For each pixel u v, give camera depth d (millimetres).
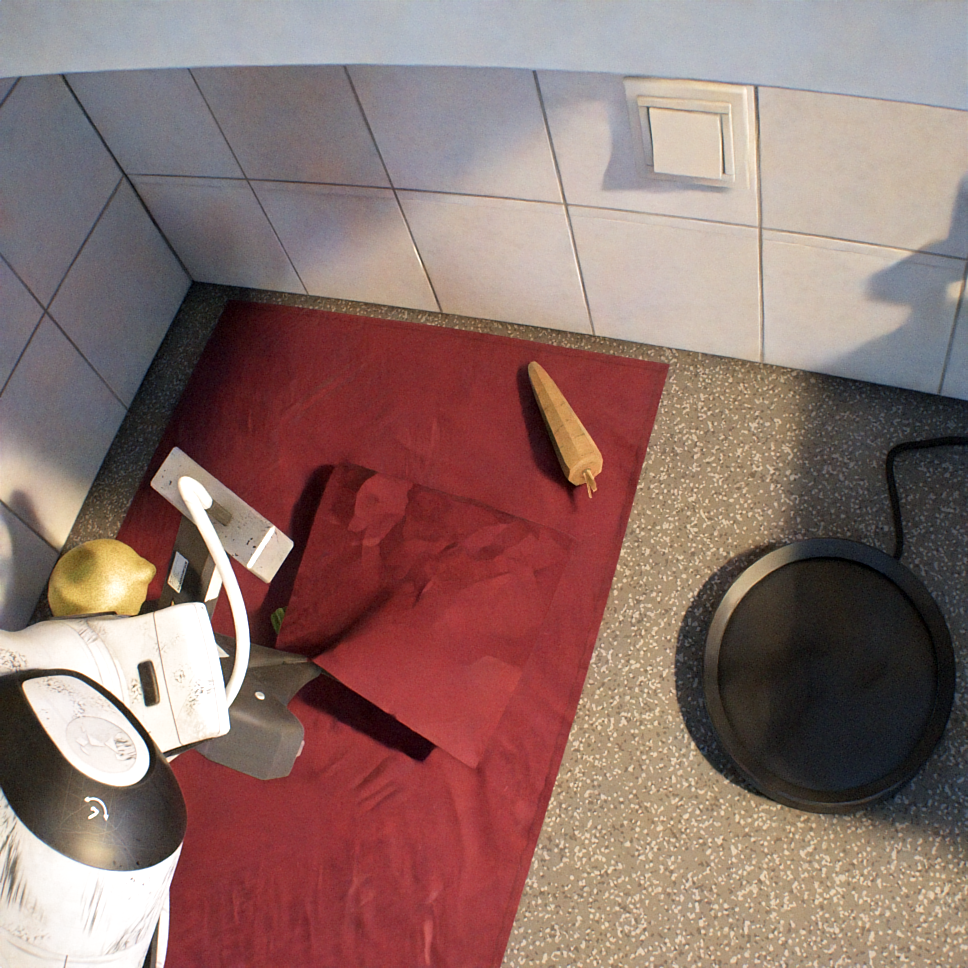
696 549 751
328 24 218
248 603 830
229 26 228
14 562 853
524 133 689
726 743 657
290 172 818
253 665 637
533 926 656
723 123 605
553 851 676
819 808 628
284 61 233
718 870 642
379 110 720
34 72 267
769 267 711
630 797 680
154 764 412
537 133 685
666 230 720
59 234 839
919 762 616
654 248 741
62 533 907
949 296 662
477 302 883
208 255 973
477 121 695
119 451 947
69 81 807
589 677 727
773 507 750
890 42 171
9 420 823
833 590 692
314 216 859
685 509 768
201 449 919
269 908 706
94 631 501
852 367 768
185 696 483
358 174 791
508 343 883
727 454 780
